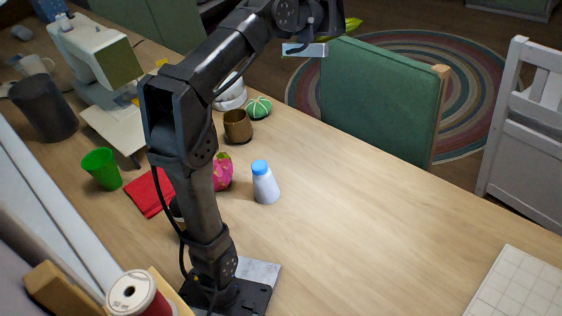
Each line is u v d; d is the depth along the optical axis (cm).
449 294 73.8
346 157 103.7
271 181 93.4
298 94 255.3
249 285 79.3
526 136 142.9
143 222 99.0
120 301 24.6
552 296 69.7
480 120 211.0
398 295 75.3
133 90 131.4
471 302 71.3
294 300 78.0
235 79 57.3
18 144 91.6
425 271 77.8
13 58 185.7
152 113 57.1
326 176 100.1
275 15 61.3
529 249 77.5
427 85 99.0
